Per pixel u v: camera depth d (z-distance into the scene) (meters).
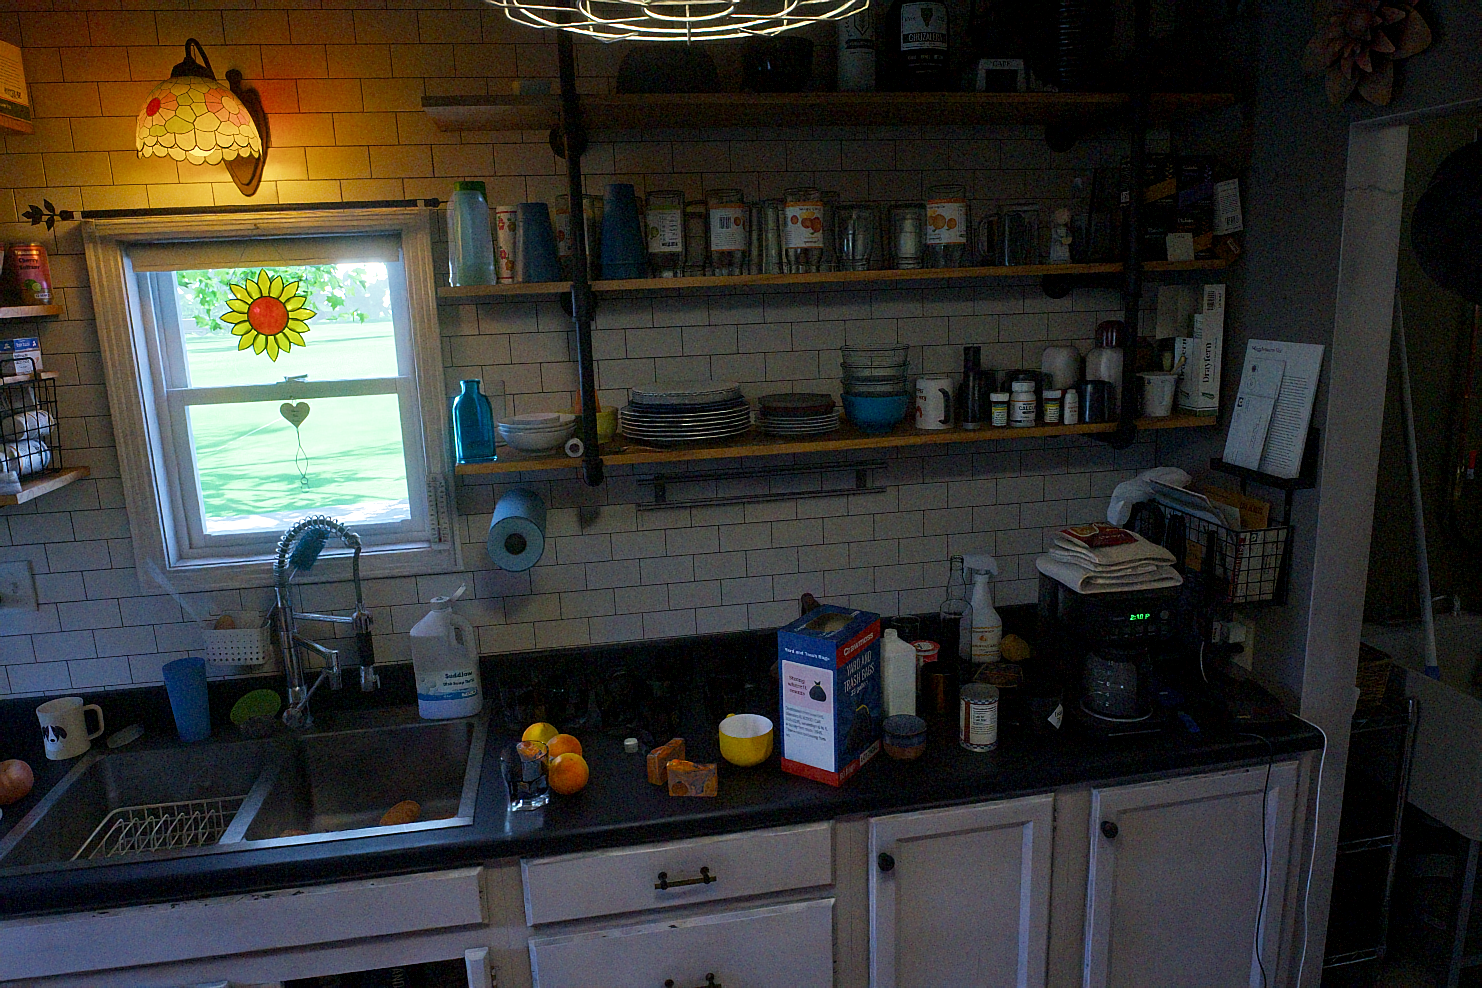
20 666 2.090
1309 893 2.115
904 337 2.287
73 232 1.943
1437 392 2.572
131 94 1.913
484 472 1.885
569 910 1.743
